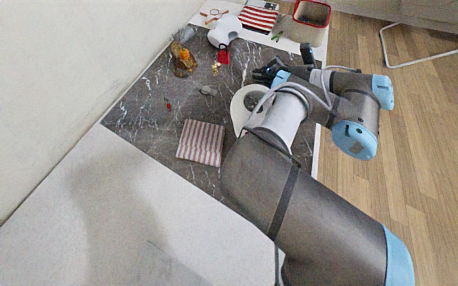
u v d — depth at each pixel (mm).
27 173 505
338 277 179
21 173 493
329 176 1103
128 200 483
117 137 598
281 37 884
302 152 537
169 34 930
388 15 2037
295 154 534
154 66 800
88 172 533
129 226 447
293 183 224
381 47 1795
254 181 229
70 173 534
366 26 2020
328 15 812
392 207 992
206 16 1033
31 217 470
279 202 214
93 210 472
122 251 419
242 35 910
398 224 946
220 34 806
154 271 387
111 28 639
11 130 456
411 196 1019
